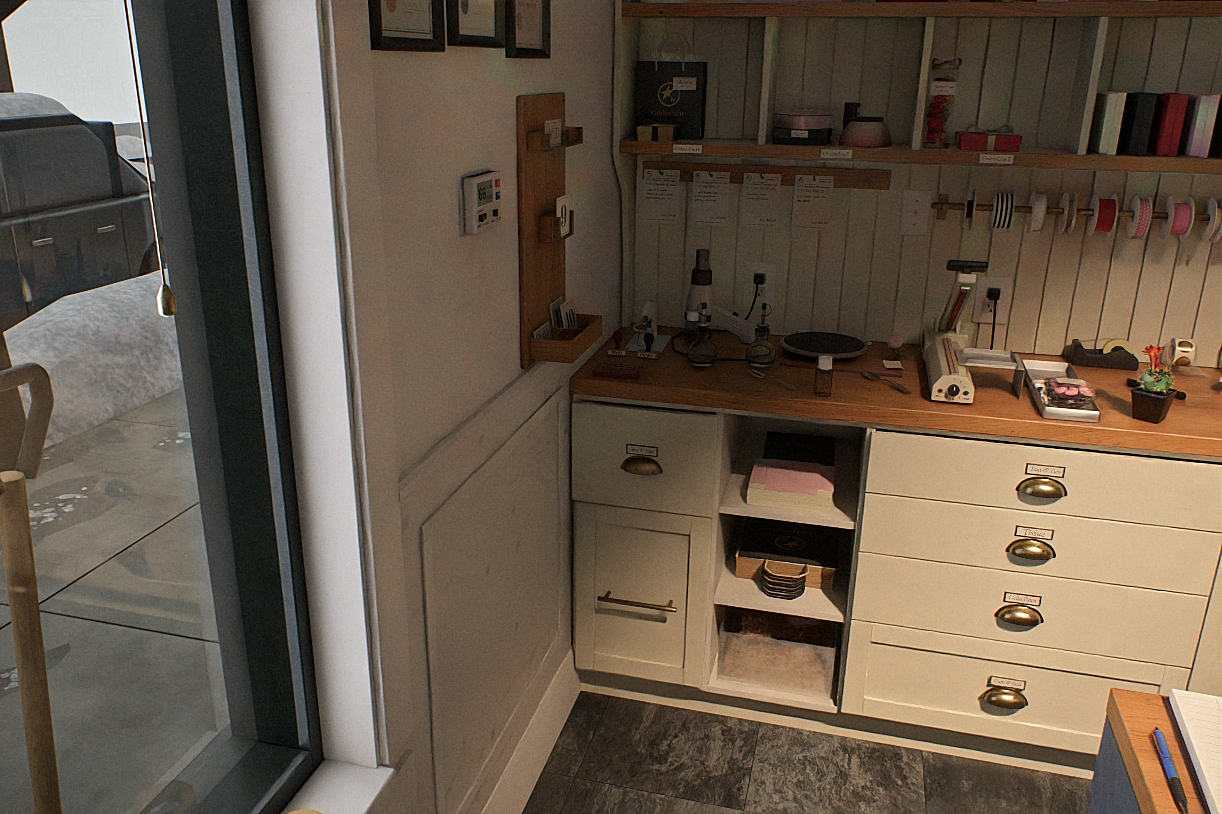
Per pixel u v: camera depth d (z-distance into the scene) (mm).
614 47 2390
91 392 4599
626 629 2495
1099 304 2463
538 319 1998
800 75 2475
